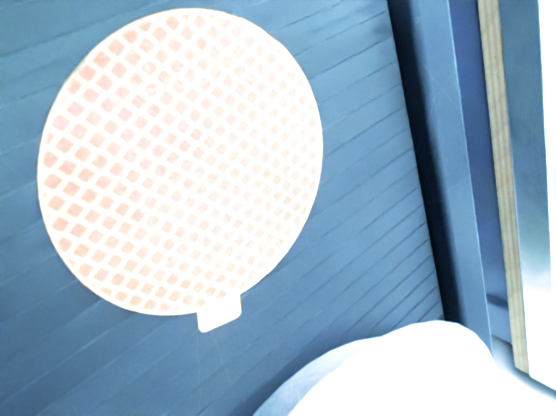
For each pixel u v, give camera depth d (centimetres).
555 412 35.2
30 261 11.1
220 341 14.9
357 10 15.7
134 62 11.5
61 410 12.2
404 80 17.7
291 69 14.4
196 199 13.3
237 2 13.0
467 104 30.4
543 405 35.8
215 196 13.6
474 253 21.5
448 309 22.4
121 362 12.9
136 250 12.5
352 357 14.3
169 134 12.4
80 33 10.7
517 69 25.2
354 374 18.4
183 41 12.2
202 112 12.9
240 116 13.6
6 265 10.8
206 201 13.5
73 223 11.4
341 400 18.2
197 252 13.6
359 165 17.0
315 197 16.0
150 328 13.3
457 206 19.9
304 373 15.8
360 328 18.9
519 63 24.9
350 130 16.5
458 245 20.5
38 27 10.3
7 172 10.4
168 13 11.8
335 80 15.6
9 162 10.4
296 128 14.9
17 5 9.9
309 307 16.9
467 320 22.3
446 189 19.2
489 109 27.8
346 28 15.5
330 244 17.0
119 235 12.2
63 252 11.4
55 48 10.5
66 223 11.3
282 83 14.3
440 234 20.3
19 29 10.1
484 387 20.6
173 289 13.4
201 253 13.7
